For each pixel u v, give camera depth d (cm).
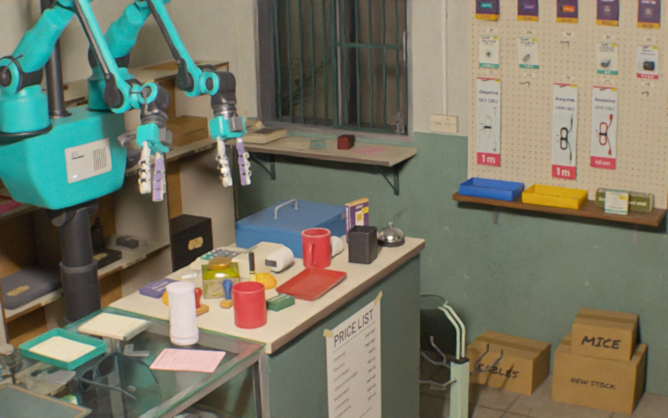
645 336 388.3
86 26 244.9
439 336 437.4
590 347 378.2
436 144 413.2
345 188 441.5
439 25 398.0
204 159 474.4
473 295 423.4
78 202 288.8
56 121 284.7
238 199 473.4
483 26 386.5
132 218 440.6
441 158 413.8
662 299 380.7
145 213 435.7
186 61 263.5
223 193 474.0
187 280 272.2
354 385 274.6
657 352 387.4
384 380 291.9
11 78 265.2
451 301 429.7
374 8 584.7
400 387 302.8
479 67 392.2
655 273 379.5
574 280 397.9
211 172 474.3
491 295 419.0
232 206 473.3
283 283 262.4
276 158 456.0
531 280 407.7
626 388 374.1
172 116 474.0
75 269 299.6
